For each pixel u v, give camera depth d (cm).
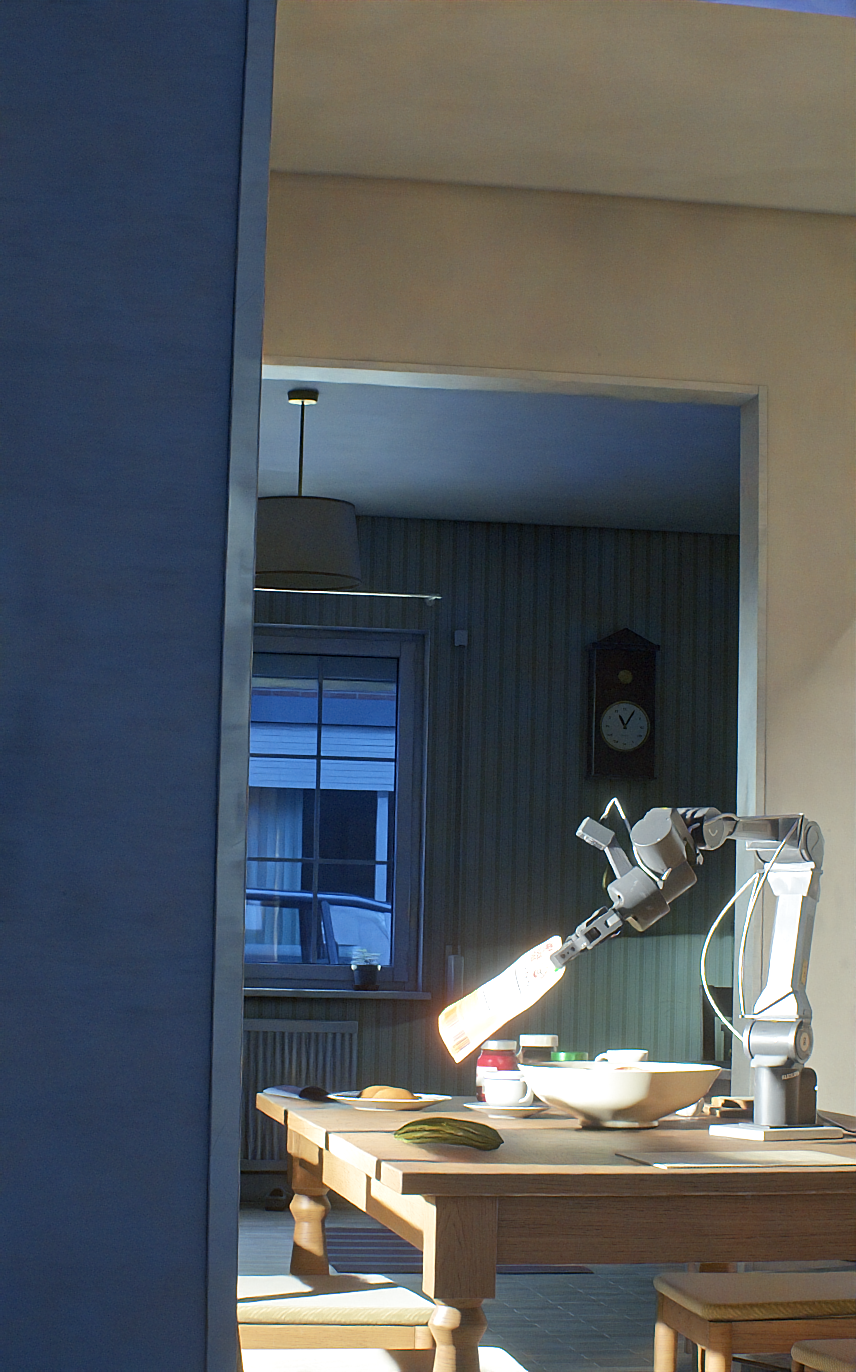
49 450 176.9
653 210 604.1
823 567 602.0
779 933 374.1
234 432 178.6
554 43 499.3
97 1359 171.1
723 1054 1067.5
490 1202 308.9
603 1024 1060.5
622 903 343.8
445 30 493.5
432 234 594.7
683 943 1069.4
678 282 603.3
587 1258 311.3
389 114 546.5
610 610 1078.4
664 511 1037.4
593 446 907.8
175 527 177.8
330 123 553.4
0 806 173.9
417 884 1066.4
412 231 594.0
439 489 1000.2
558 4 477.5
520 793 1064.5
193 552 177.8
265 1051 1027.5
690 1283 435.3
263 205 180.5
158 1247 172.6
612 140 560.6
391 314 591.2
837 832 596.2
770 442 603.0
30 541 176.0
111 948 174.2
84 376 177.8
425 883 1054.4
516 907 1059.5
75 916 174.0
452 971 1040.0
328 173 590.6
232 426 178.6
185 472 178.3
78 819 174.7
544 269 598.2
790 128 547.3
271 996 1033.9
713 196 600.7
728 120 543.7
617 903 346.3
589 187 596.9
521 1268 823.7
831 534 603.2
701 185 592.2
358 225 592.1
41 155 178.8
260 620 1054.2
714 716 1081.2
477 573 1070.8
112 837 175.0
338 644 1068.9
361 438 903.2
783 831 368.7
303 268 588.9
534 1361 634.7
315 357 587.3
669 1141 359.4
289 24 491.6
